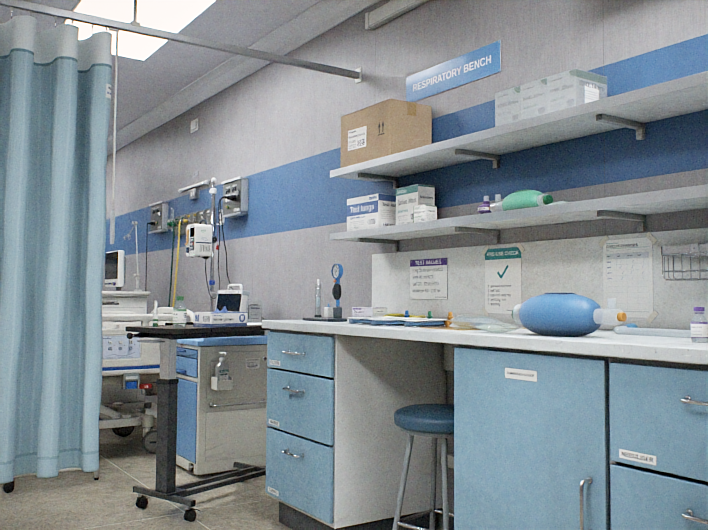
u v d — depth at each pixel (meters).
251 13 4.159
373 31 3.734
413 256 3.388
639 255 2.398
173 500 3.335
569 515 1.875
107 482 3.979
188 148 5.838
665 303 2.316
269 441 3.252
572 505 1.869
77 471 4.224
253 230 4.808
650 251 2.365
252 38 4.560
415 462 3.048
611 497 1.774
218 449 4.138
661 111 2.255
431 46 3.342
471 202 3.084
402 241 3.471
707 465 1.576
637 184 2.422
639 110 2.245
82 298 3.066
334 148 4.007
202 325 3.476
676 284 2.287
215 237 5.006
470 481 2.181
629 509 1.731
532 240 2.795
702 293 2.215
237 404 4.156
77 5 4.041
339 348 2.865
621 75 2.489
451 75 3.211
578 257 2.605
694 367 1.630
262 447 4.289
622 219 2.349
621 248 2.456
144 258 6.658
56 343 2.884
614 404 1.776
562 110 2.345
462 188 3.134
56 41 2.986
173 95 5.831
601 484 1.798
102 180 3.026
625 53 2.479
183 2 3.992
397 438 3.002
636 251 2.408
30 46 2.887
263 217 4.694
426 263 3.302
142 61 5.021
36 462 2.955
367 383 2.931
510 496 2.046
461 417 2.224
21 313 2.836
